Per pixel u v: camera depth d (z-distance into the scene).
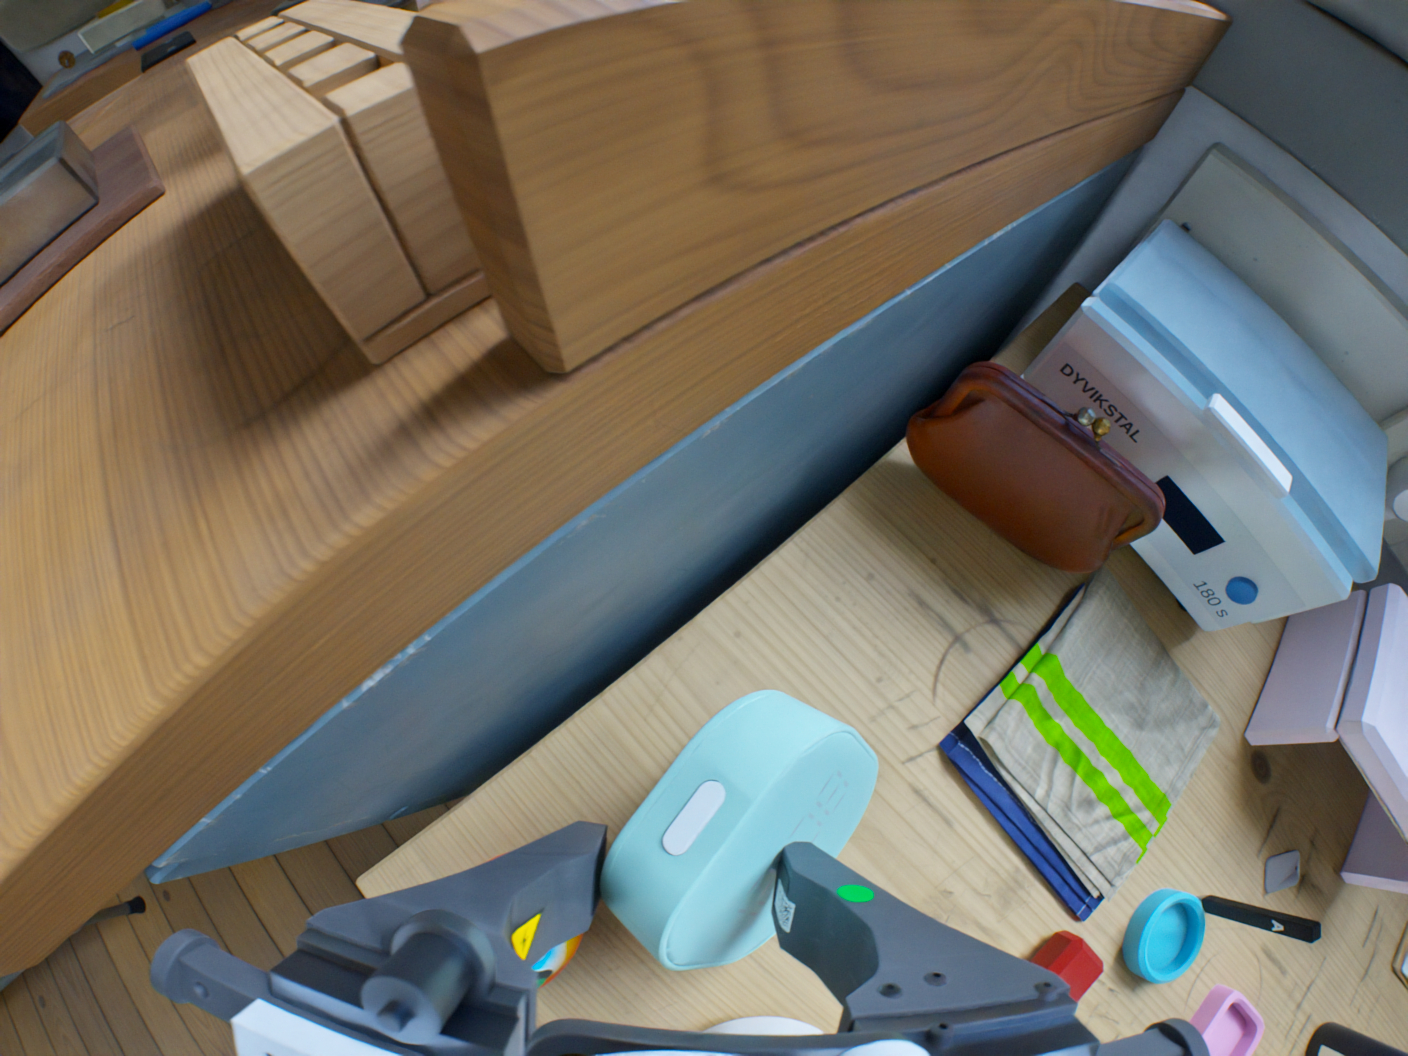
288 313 0.073
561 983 0.160
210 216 0.088
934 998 0.062
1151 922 0.152
